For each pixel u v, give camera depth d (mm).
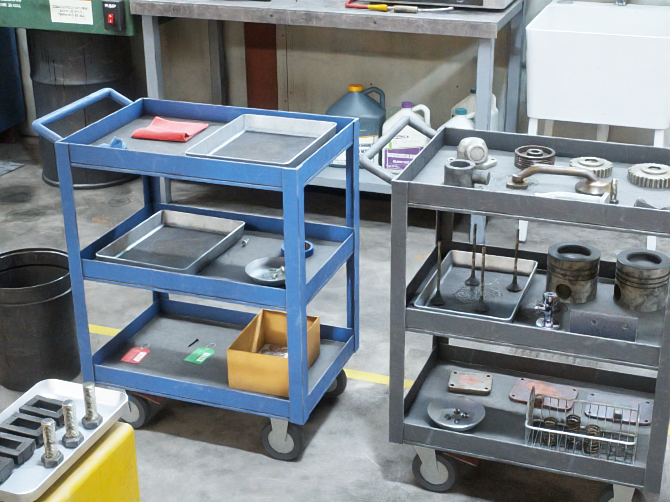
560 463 2607
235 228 3140
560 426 2789
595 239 4342
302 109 5059
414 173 2625
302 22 4133
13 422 1402
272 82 5058
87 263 2878
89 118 4804
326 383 2975
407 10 4025
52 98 4781
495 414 2845
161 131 2932
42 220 4587
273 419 2897
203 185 4965
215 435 3066
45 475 1325
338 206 4703
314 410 3183
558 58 3955
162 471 2909
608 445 2590
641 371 3372
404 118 2803
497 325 2524
